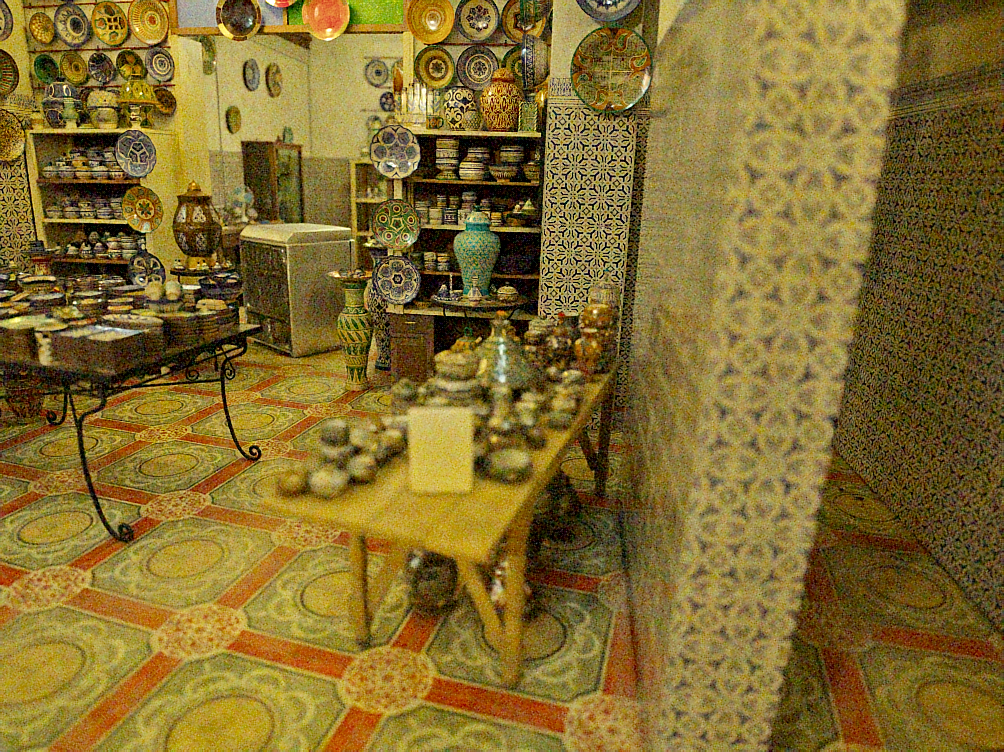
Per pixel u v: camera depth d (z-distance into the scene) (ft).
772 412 4.236
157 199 13.690
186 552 8.174
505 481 5.582
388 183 13.332
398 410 6.766
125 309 8.872
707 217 4.461
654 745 5.164
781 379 4.169
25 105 14.619
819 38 3.592
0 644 6.379
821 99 3.684
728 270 4.014
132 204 13.852
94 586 7.401
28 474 10.035
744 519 4.469
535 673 6.377
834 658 6.647
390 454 5.822
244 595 7.390
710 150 4.486
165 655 6.392
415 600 7.030
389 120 30.702
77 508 9.099
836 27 3.570
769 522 4.456
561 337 8.660
